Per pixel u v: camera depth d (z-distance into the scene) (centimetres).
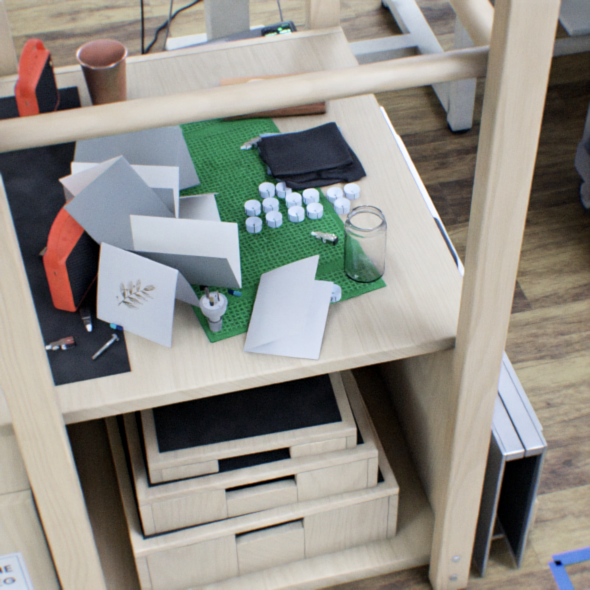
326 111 206.7
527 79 130.7
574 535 216.3
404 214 187.5
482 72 134.3
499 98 131.7
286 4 343.5
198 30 334.7
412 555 209.7
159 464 187.3
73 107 208.2
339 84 130.8
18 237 184.7
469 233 150.5
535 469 190.6
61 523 167.1
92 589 180.7
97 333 170.2
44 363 143.9
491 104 133.8
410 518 215.2
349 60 217.4
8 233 128.3
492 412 173.4
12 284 133.6
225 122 204.5
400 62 132.3
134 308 167.9
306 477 195.0
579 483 224.3
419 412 212.4
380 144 200.0
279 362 166.0
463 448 178.2
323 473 195.4
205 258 165.5
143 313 167.5
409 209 188.3
